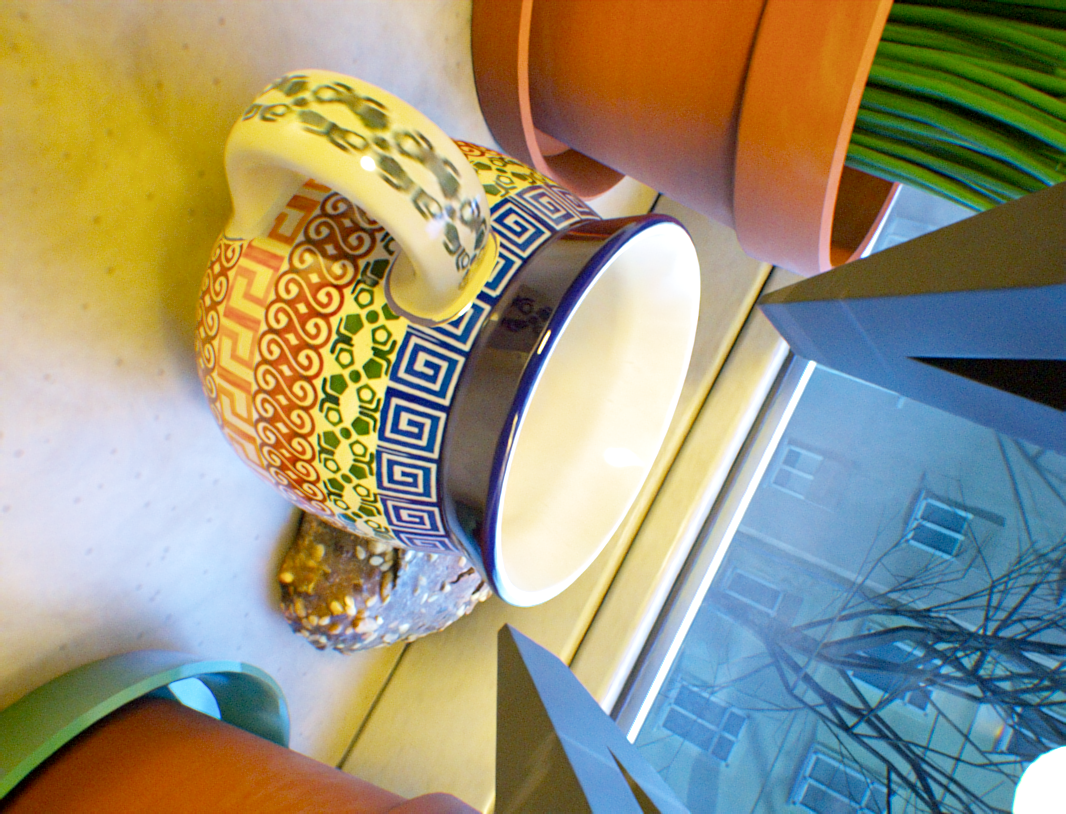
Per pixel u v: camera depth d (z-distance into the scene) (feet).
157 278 0.612
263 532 0.817
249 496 0.781
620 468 0.710
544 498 0.694
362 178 0.411
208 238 0.637
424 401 0.503
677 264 0.622
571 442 0.722
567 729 0.273
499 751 0.277
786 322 0.336
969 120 0.682
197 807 0.596
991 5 0.690
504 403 0.470
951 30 0.684
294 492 0.585
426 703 1.126
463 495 0.502
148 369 0.634
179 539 0.726
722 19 0.677
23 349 0.547
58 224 0.536
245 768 0.642
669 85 0.727
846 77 0.621
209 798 0.604
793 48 0.635
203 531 0.747
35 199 0.518
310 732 1.031
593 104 0.798
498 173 0.558
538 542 0.656
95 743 0.651
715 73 0.694
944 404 0.314
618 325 0.692
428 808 0.612
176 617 0.758
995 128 0.695
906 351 0.298
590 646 1.116
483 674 1.120
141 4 0.529
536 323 0.473
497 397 0.474
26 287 0.533
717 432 1.180
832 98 0.632
